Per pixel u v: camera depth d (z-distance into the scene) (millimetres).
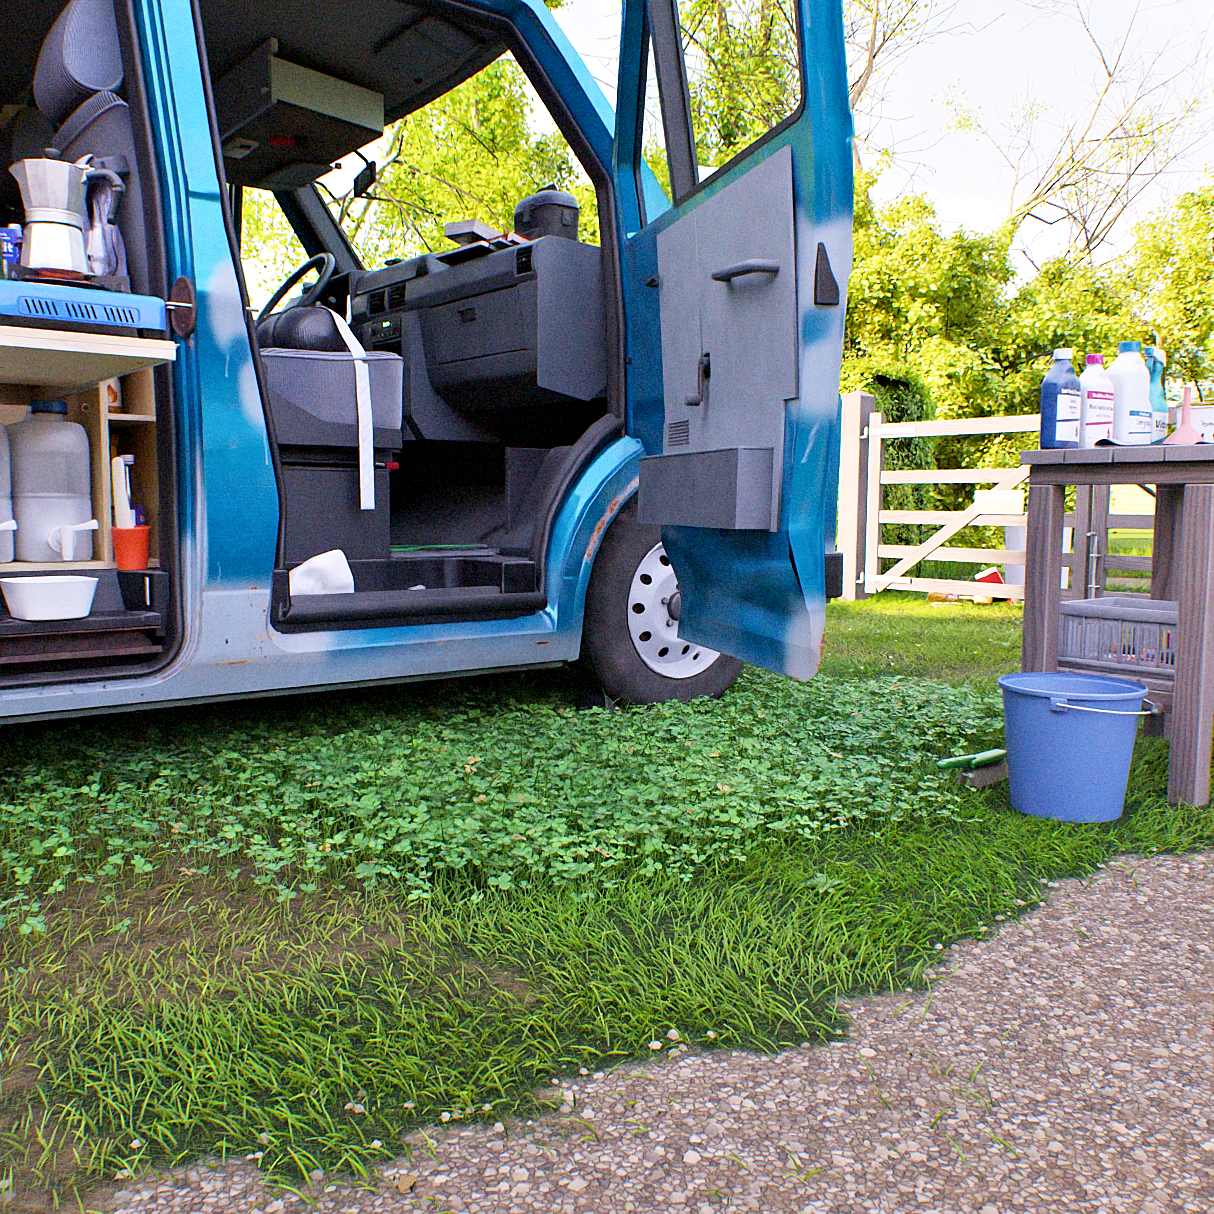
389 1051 1266
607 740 2560
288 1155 1064
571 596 2824
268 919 1643
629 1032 1311
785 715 2985
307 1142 1085
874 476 6920
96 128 2393
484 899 1699
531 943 1578
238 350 2250
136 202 2414
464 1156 1064
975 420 6349
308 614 2398
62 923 1639
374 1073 1193
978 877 1821
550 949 1542
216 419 2231
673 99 2412
